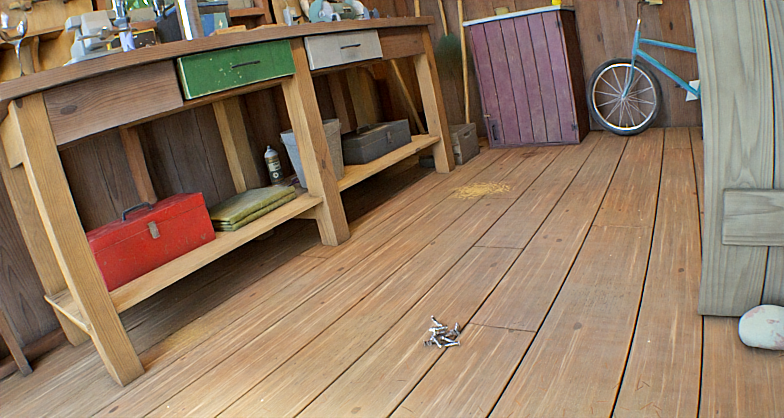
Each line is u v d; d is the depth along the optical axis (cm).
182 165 208.0
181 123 206.4
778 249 73.1
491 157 279.5
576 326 102.2
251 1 231.9
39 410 110.3
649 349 86.1
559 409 79.1
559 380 86.7
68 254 106.2
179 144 206.2
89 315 110.6
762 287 77.7
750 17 62.2
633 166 203.0
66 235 105.7
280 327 136.0
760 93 66.3
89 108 109.5
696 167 181.1
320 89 280.5
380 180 284.6
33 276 152.1
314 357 116.8
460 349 106.2
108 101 113.9
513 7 293.3
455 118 355.8
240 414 99.2
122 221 143.7
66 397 115.9
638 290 108.0
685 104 248.4
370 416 90.9
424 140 257.2
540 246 147.8
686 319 90.7
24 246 149.2
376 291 145.3
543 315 110.4
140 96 121.8
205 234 158.5
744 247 78.1
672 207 148.9
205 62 136.7
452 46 329.8
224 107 202.5
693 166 183.6
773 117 66.3
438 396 92.2
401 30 226.0
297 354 119.8
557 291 119.2
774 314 69.7
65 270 107.6
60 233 104.3
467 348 105.9
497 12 269.4
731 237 77.7
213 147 221.6
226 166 228.3
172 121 202.5
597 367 86.6
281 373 112.6
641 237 134.5
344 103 285.0
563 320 106.0
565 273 127.0
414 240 178.9
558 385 85.4
